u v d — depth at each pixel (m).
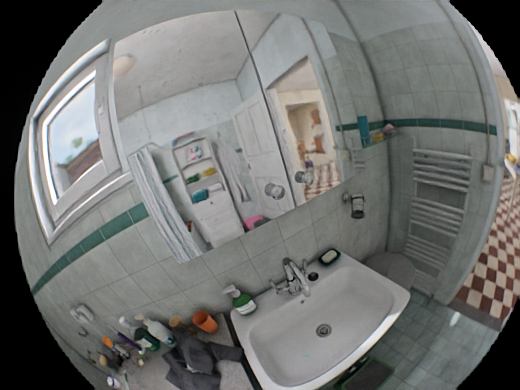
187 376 0.238
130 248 0.366
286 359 0.412
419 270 0.872
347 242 0.835
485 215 0.322
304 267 0.587
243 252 0.556
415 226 0.855
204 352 0.354
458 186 0.488
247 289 0.600
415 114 0.592
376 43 0.517
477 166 0.336
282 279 0.673
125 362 0.210
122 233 0.347
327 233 0.734
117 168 0.356
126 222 0.351
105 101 0.263
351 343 0.399
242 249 0.552
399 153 0.806
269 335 0.520
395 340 0.642
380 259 0.920
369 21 0.432
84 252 0.261
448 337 0.335
